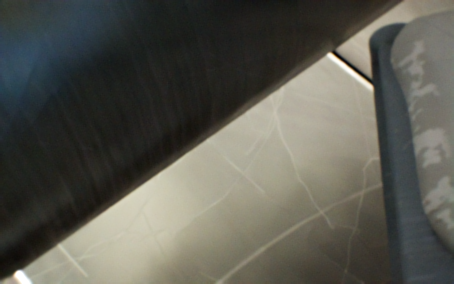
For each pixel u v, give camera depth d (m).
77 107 0.143
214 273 0.253
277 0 0.154
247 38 0.155
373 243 0.248
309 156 0.268
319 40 0.172
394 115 0.076
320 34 0.170
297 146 0.271
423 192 0.069
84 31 0.137
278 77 0.174
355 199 0.257
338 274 0.245
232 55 0.156
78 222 0.169
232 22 0.151
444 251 0.064
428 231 0.066
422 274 0.063
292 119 0.277
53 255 0.268
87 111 0.144
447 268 0.063
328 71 0.284
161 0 0.141
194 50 0.150
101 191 0.163
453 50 0.079
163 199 0.271
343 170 0.263
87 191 0.159
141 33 0.142
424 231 0.066
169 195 0.271
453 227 0.064
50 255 0.268
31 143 0.142
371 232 0.250
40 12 0.132
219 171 0.272
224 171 0.272
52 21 0.133
